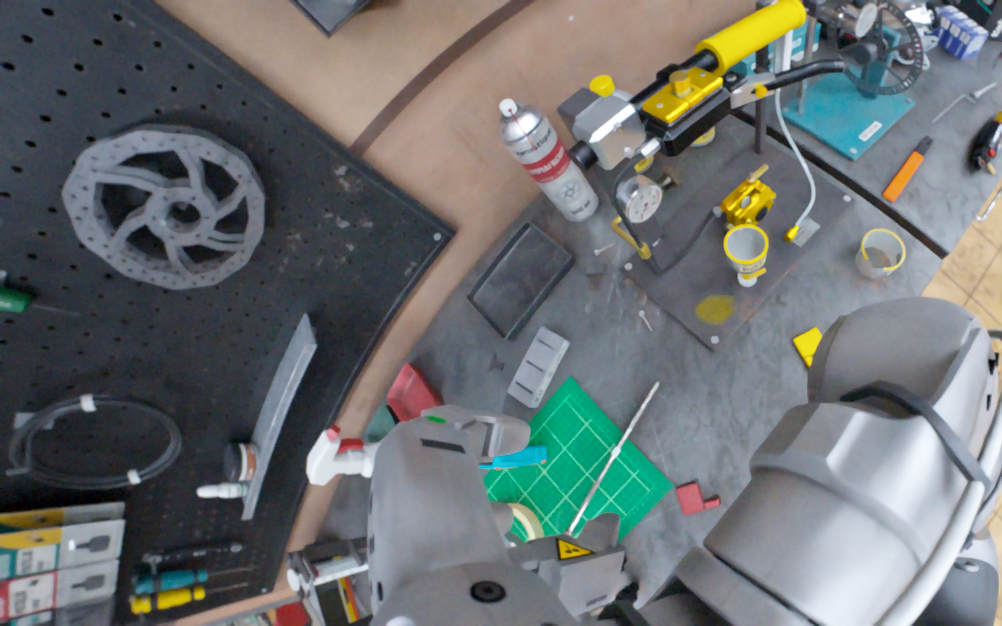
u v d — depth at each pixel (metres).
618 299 0.520
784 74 0.236
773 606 0.069
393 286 0.412
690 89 0.208
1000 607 1.226
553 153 0.398
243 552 0.279
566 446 0.484
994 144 0.514
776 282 0.511
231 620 0.267
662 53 0.530
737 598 0.072
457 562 0.071
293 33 0.116
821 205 0.530
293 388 0.273
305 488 0.396
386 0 0.165
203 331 0.163
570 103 0.220
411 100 0.275
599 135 0.216
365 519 0.468
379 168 0.298
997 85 0.584
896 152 0.555
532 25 0.325
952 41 0.578
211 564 0.217
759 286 0.510
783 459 0.094
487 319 0.506
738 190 0.456
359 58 0.187
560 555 0.116
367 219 0.314
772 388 0.496
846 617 0.070
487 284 0.527
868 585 0.075
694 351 0.505
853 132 0.551
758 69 0.364
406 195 0.346
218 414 0.206
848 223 0.533
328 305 0.322
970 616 0.212
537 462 0.455
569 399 0.495
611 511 0.470
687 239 0.524
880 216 0.534
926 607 0.227
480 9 0.255
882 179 0.546
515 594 0.064
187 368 0.154
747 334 0.508
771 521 0.085
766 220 0.527
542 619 0.061
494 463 0.365
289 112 0.153
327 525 0.464
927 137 0.553
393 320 0.461
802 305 0.513
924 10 0.470
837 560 0.076
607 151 0.232
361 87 0.211
